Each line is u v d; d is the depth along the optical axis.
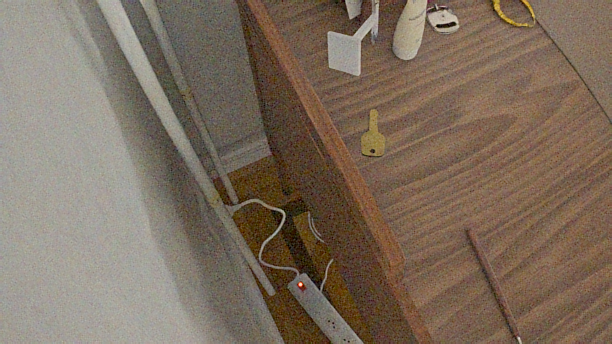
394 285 0.391
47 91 0.245
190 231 0.618
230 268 0.931
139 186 0.415
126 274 0.266
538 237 0.404
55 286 0.164
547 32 0.499
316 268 1.144
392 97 0.463
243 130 1.060
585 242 0.401
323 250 1.161
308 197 0.718
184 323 0.351
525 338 0.368
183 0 0.638
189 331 0.354
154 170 0.536
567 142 0.443
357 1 0.481
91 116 0.333
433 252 0.402
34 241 0.161
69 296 0.173
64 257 0.185
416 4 0.404
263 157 1.159
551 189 0.423
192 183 0.930
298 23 0.501
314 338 1.076
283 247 1.165
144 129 0.584
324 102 0.461
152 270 0.332
